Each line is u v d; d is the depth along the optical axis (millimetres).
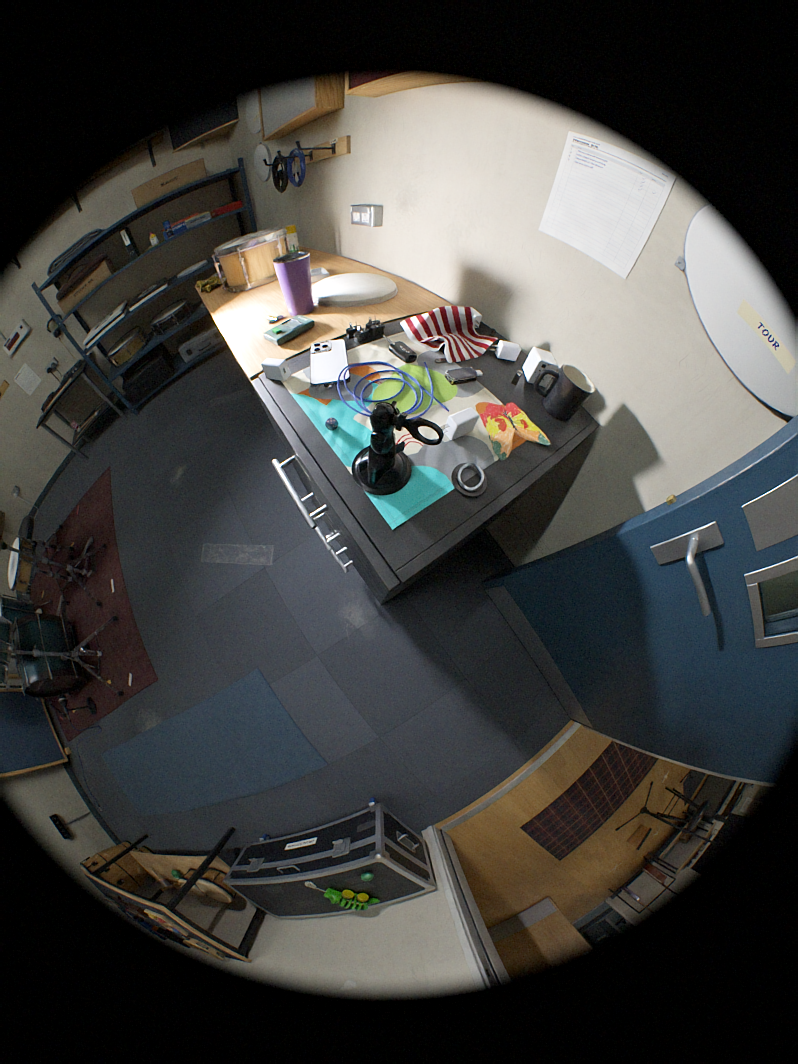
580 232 168
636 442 391
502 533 1126
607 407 414
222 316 546
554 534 821
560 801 828
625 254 137
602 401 417
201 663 1069
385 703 1066
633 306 210
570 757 937
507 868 647
